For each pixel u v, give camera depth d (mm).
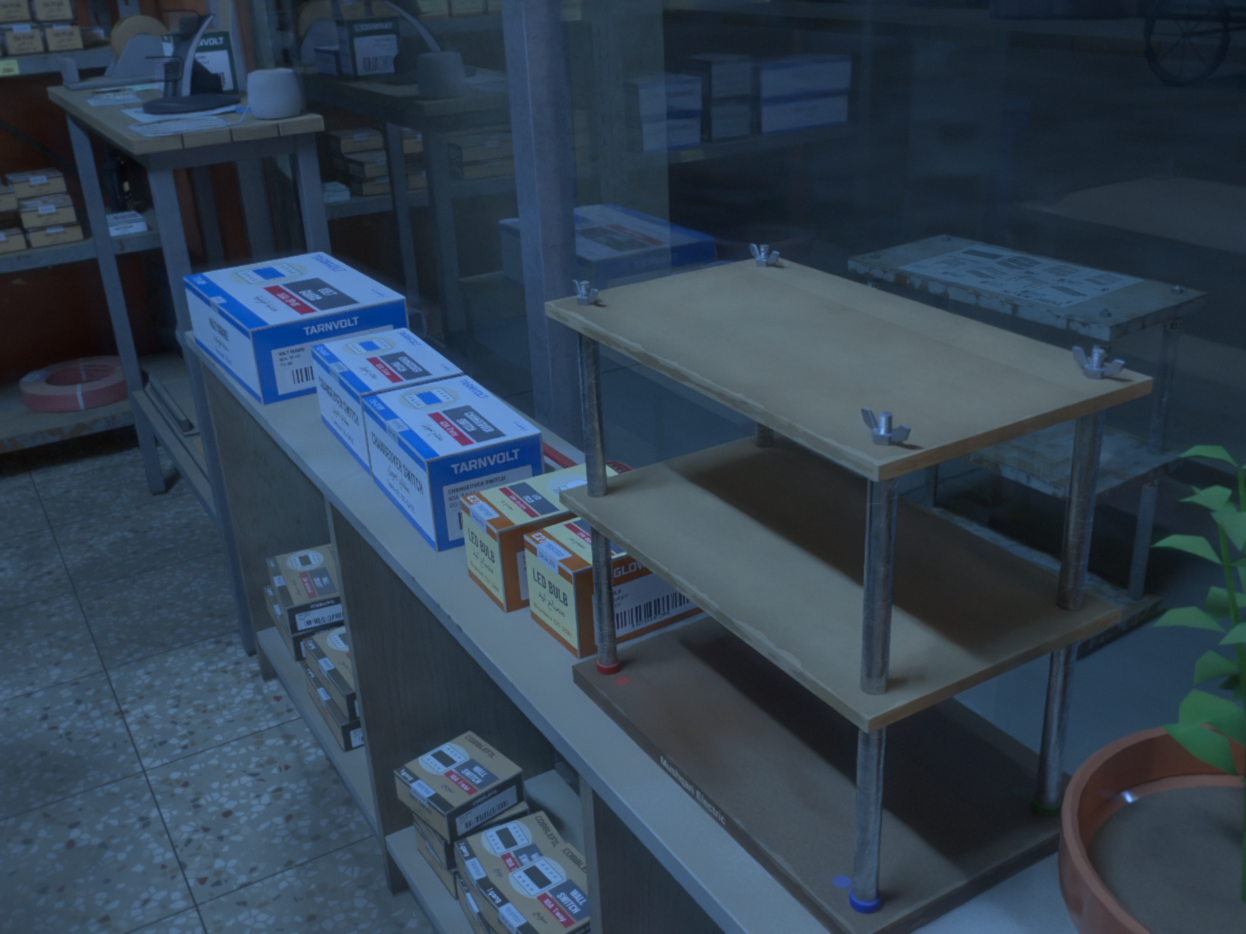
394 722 1362
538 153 1293
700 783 731
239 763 1691
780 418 561
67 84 2149
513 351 3246
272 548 1802
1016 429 546
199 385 1755
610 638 830
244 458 1734
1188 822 540
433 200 3268
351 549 1264
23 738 1767
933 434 535
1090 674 1788
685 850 699
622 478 812
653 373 3041
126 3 2745
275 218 2524
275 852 1524
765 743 763
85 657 1960
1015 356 621
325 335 1400
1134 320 1624
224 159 1673
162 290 2976
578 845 1379
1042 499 2311
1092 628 628
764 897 663
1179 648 1838
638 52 3431
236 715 1795
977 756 741
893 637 622
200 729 1768
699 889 678
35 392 2667
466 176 3293
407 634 1333
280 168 2496
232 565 1871
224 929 1410
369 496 1153
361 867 1493
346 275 1540
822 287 748
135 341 2997
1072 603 635
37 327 2873
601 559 805
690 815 726
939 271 1864
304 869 1494
